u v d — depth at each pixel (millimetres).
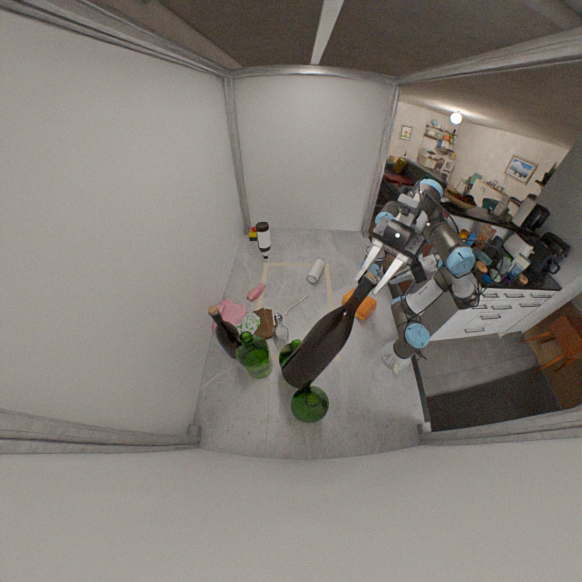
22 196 111
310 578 52
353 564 60
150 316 410
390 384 657
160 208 421
